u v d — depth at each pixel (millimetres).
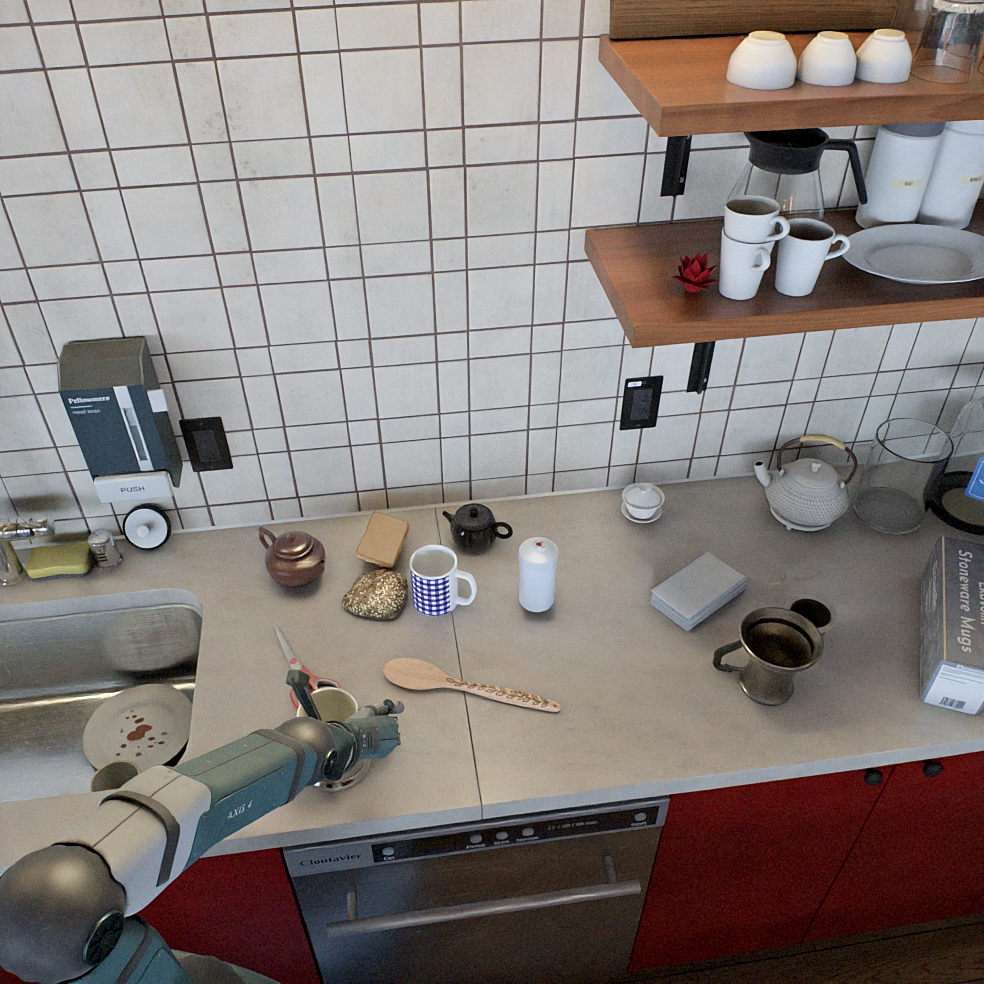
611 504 1803
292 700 1452
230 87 1255
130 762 1555
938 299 1283
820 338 1668
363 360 1566
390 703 1236
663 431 1762
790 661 1453
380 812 1316
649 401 1700
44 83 1218
